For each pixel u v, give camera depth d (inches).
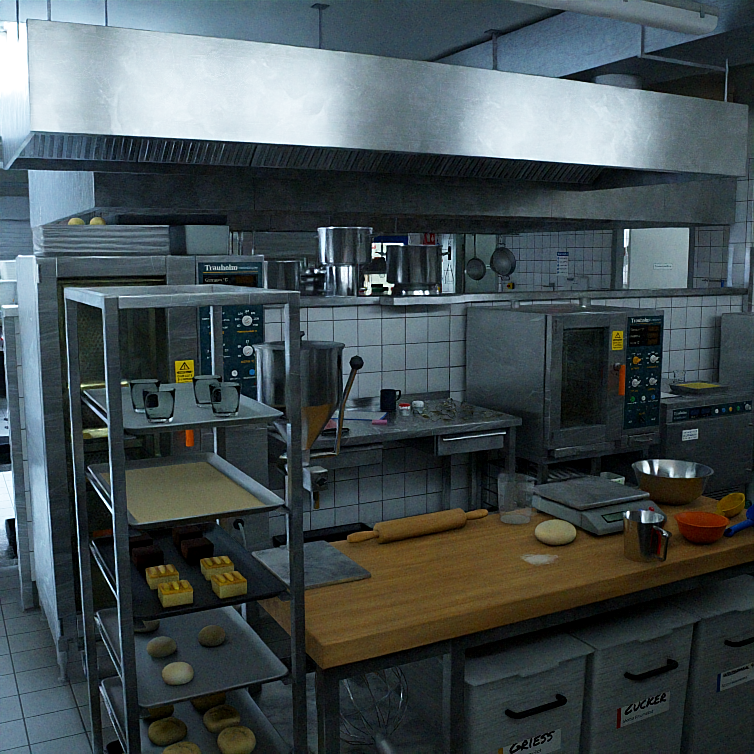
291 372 67.64
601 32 171.99
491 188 203.94
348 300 183.46
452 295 191.09
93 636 83.51
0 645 147.28
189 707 81.02
